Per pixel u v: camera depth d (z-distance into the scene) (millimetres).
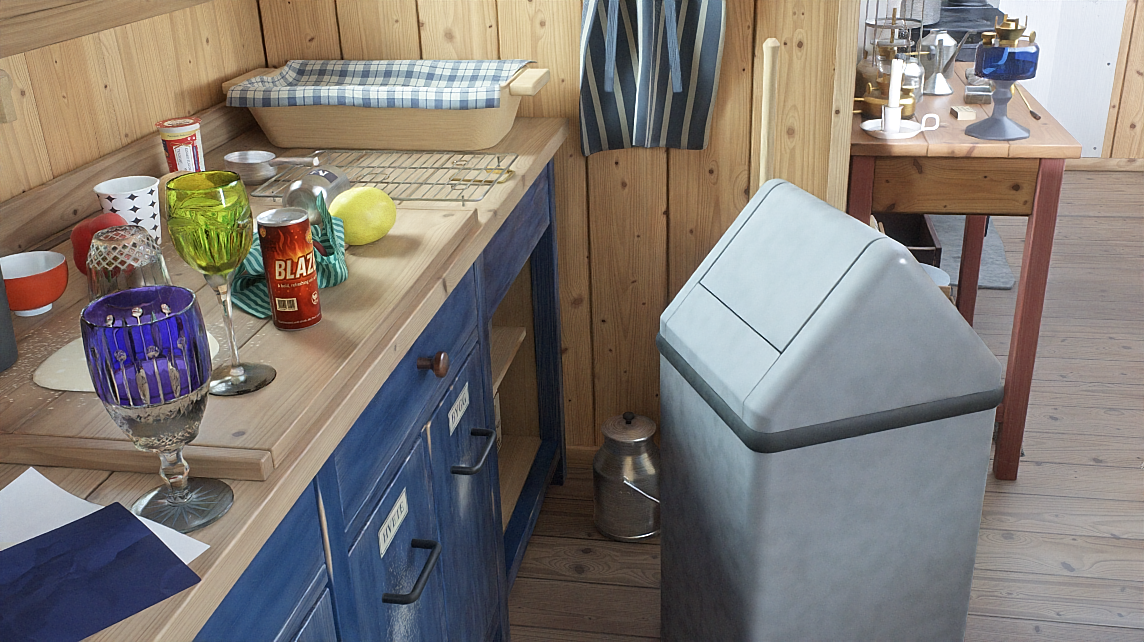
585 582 2077
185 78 1912
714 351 1464
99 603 761
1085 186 4315
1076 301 3254
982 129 2109
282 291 1120
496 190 1671
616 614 1986
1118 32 4280
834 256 1370
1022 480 2358
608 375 2368
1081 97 4401
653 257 2240
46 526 852
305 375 1041
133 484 909
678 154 2141
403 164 1830
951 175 2127
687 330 1540
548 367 2277
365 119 1881
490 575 1773
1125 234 3784
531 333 2266
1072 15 4284
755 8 2015
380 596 1254
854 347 1330
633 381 2363
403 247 1374
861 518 1442
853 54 2000
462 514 1589
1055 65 4369
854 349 1331
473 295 1600
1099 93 4383
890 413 1383
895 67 2104
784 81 2049
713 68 2041
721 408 1418
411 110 1853
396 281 1265
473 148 1889
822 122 2069
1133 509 2244
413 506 1361
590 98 2113
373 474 1215
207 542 828
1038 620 1936
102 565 800
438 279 1327
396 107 1826
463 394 1564
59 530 845
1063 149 2039
